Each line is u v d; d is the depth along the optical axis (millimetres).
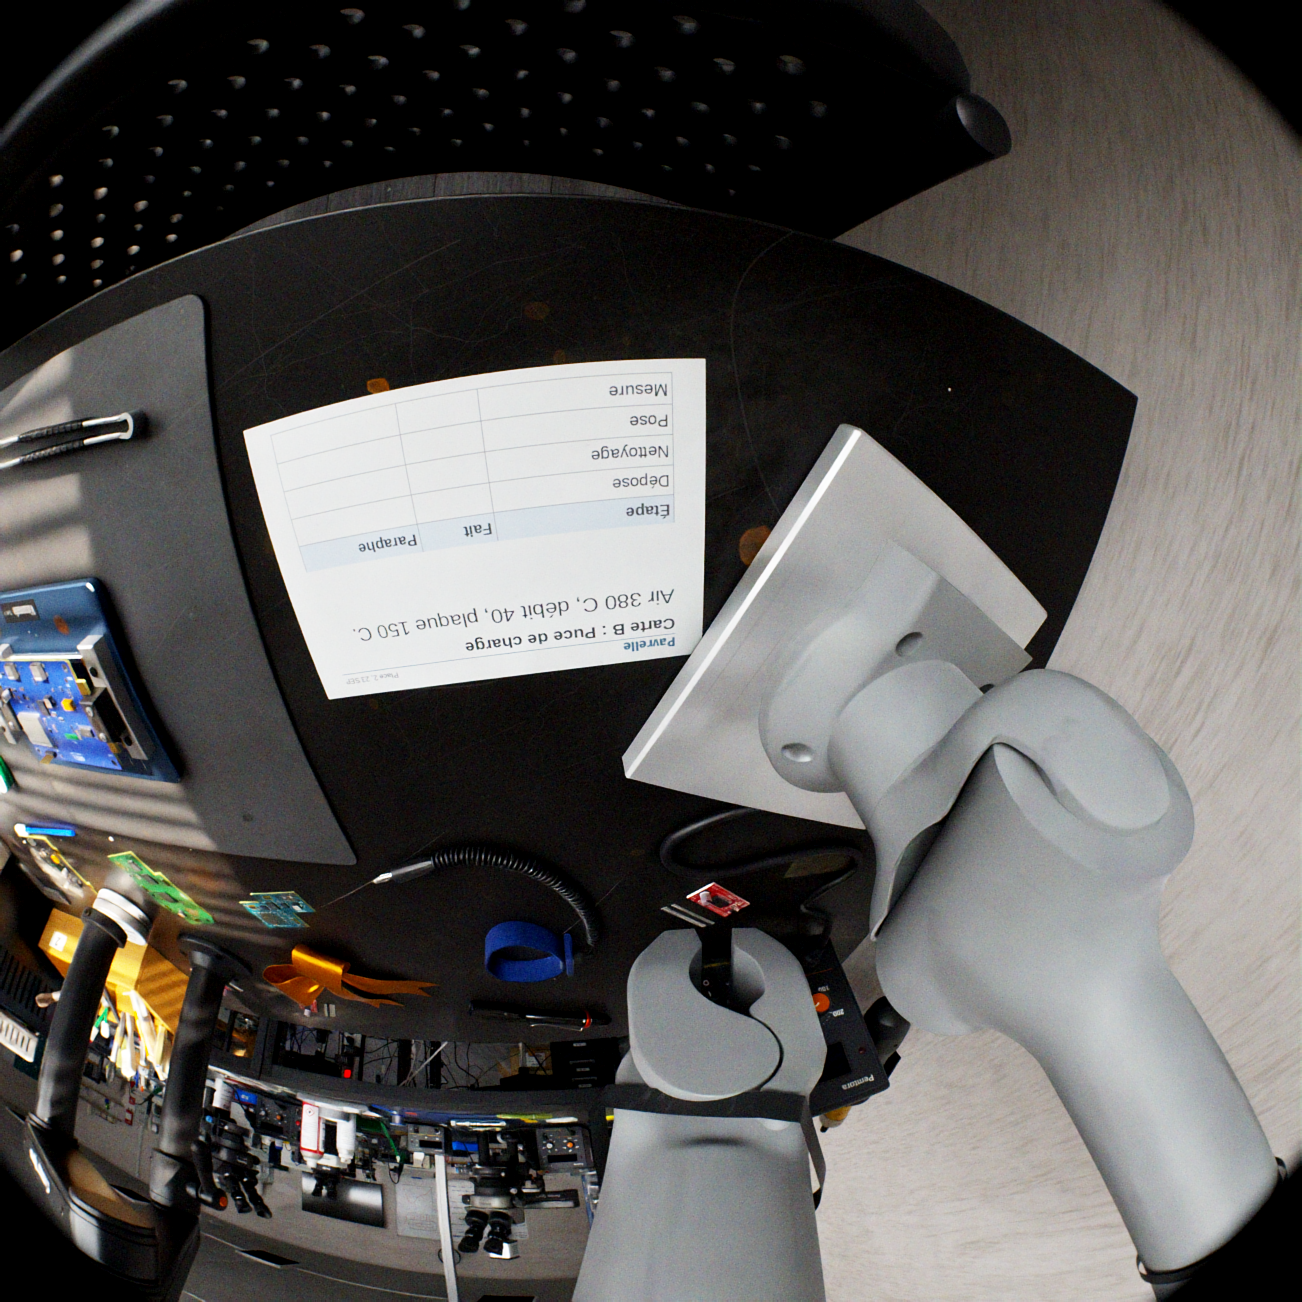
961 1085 304
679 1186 79
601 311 123
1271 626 125
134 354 87
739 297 126
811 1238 63
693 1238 61
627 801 232
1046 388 152
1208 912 141
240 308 96
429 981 323
